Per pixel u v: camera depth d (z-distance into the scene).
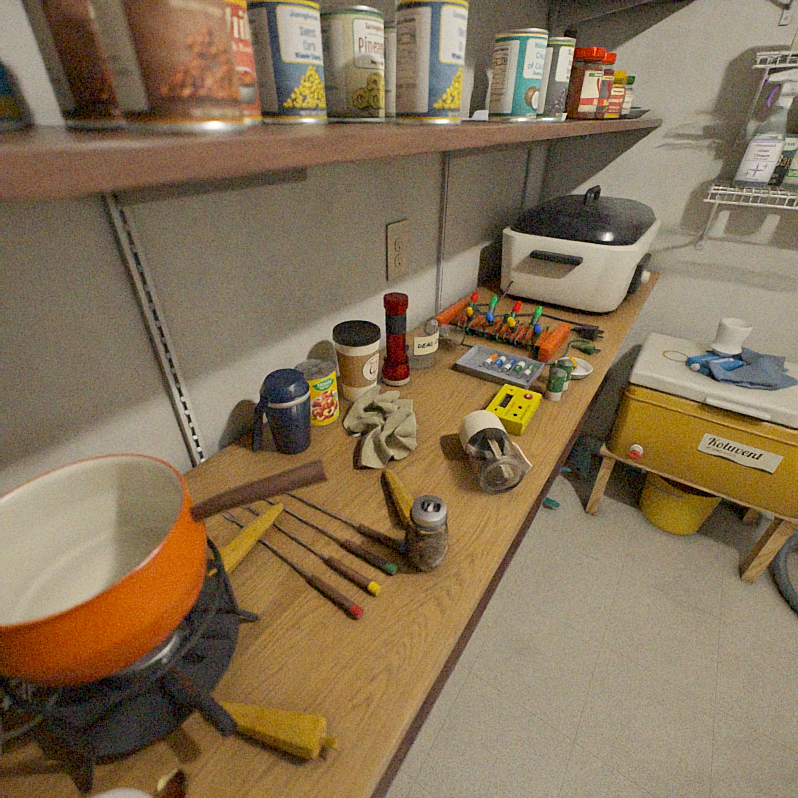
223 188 0.383
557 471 1.395
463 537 0.595
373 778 0.379
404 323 0.857
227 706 0.409
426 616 0.501
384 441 0.743
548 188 1.689
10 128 0.300
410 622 0.495
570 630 1.383
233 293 0.684
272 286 0.745
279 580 0.539
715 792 1.054
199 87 0.264
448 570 0.552
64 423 0.540
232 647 0.445
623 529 1.720
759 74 1.243
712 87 1.308
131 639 0.317
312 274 0.815
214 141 0.228
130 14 0.239
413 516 0.508
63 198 0.469
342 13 0.503
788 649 1.337
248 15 0.452
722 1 1.220
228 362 0.718
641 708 1.202
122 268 0.539
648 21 1.322
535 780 1.071
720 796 1.048
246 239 0.673
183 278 0.609
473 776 1.077
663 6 1.290
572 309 1.291
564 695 1.228
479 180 1.251
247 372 0.758
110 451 0.600
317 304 0.852
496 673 1.275
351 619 0.498
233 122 0.288
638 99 1.418
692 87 1.333
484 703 1.210
